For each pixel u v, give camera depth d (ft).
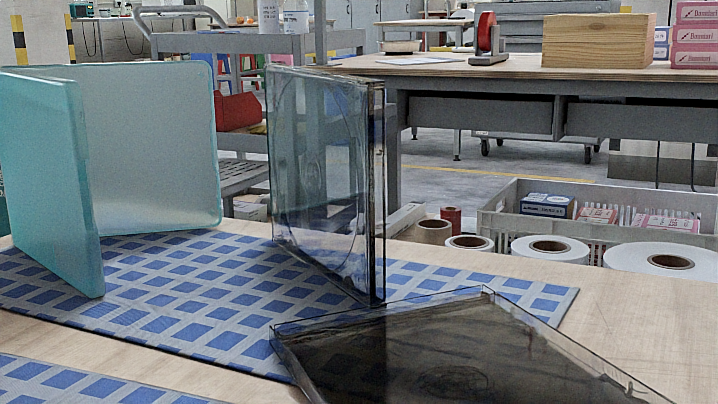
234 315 1.287
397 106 6.453
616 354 1.138
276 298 1.358
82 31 26.889
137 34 29.436
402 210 7.926
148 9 8.047
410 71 6.071
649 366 1.100
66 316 1.305
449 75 5.930
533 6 13.010
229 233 1.760
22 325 1.286
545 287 1.390
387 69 6.157
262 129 8.083
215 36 7.392
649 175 12.089
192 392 1.051
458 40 13.372
